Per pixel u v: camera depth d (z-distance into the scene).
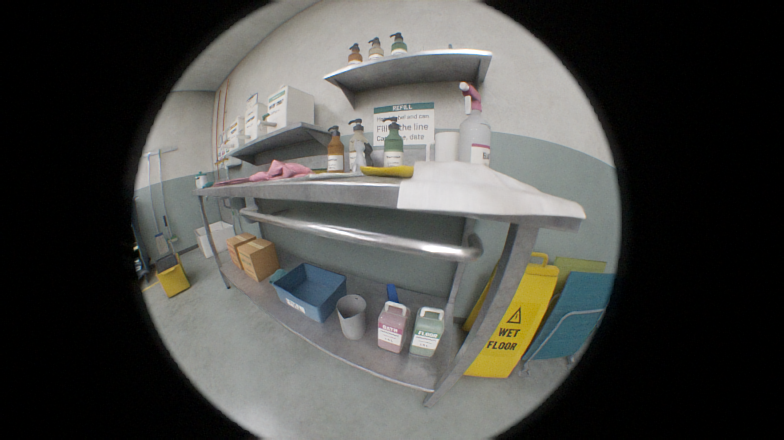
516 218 0.150
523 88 0.420
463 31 0.413
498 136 0.551
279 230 1.330
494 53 0.408
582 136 0.338
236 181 0.477
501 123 0.527
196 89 1.039
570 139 0.385
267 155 1.140
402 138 0.719
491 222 0.668
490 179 0.218
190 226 1.557
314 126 0.683
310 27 0.657
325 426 0.344
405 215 0.832
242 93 1.107
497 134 0.550
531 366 0.462
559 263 0.498
